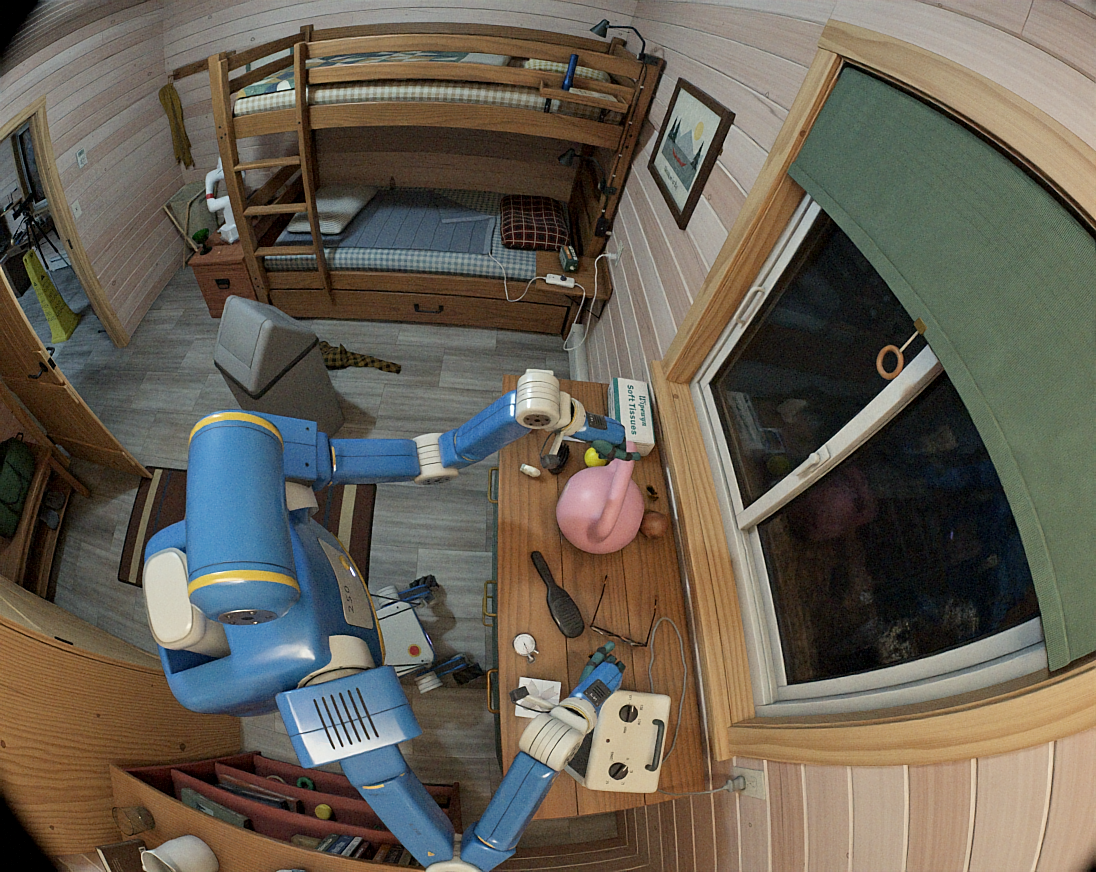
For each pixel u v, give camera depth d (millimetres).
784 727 588
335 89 1269
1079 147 126
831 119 553
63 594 936
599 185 1837
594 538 895
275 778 949
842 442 676
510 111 1478
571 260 1968
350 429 2011
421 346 2415
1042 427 259
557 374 2513
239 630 405
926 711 335
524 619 921
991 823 141
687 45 1111
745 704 780
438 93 1393
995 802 157
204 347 2043
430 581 1602
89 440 1184
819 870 352
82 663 391
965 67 238
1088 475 193
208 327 2131
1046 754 129
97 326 1852
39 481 861
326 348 2219
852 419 655
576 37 1842
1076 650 155
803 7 523
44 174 604
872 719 418
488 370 2420
